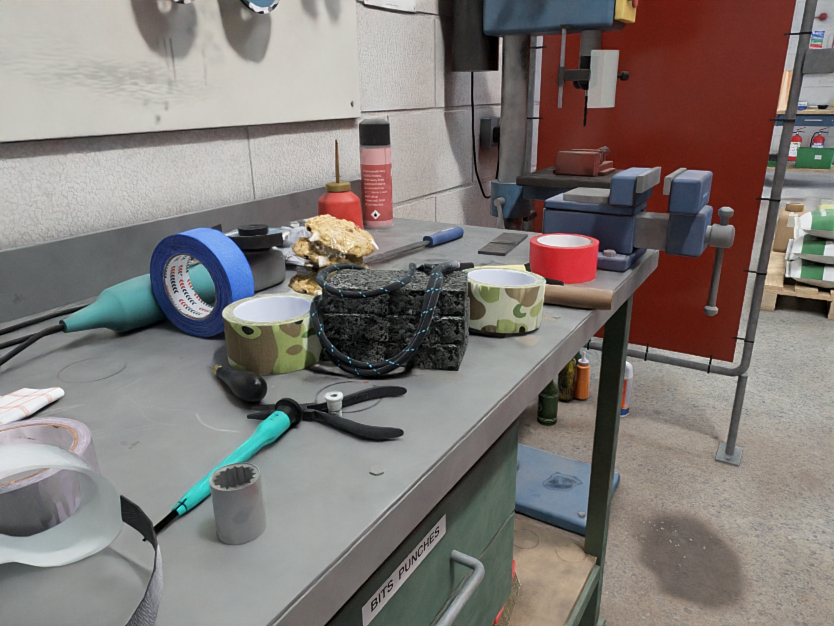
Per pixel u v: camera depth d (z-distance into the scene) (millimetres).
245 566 383
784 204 6447
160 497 449
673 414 2359
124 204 944
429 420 548
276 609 351
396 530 449
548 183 1498
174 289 750
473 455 549
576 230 1022
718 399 2467
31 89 795
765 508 1830
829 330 3141
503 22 1505
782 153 1748
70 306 858
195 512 433
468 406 571
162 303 752
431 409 567
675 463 2053
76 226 887
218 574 377
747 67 1741
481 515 660
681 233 942
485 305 717
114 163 920
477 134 1885
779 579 1568
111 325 732
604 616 1464
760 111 1755
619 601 1506
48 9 797
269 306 711
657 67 1859
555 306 830
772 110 1740
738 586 1547
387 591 505
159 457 499
